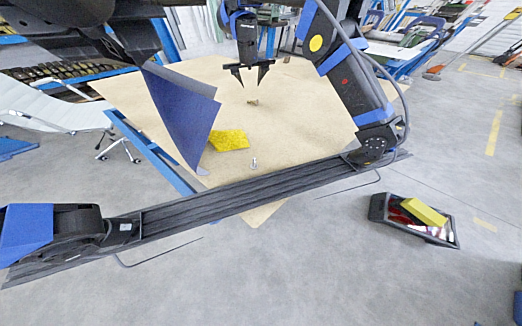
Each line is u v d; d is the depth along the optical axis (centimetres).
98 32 8.4
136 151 147.7
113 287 82.3
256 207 31.1
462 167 139.3
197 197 30.7
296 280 85.2
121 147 150.9
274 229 102.6
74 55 9.5
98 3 7.2
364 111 25.4
